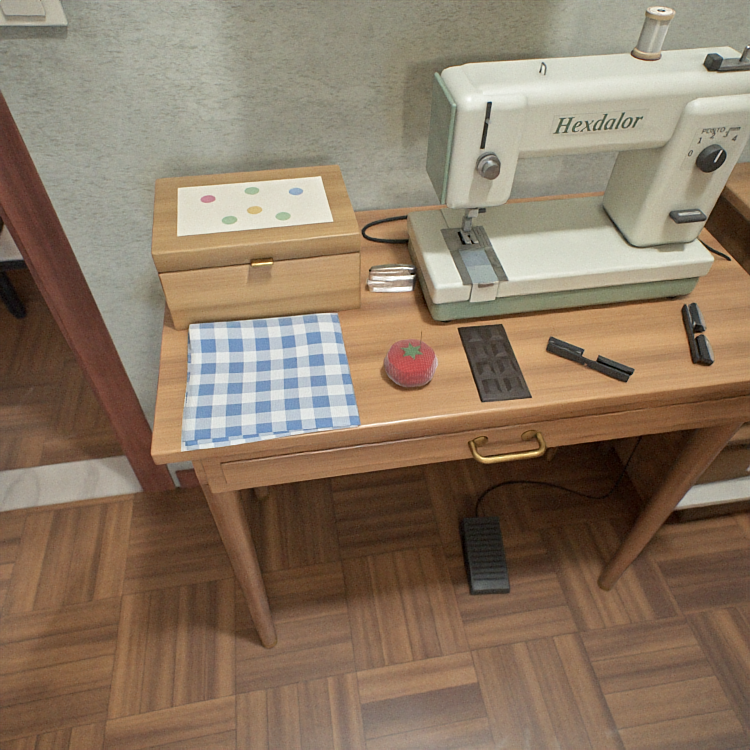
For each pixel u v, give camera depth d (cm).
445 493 151.4
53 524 143.7
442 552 140.8
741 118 69.3
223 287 76.1
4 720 116.8
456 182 69.9
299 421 69.4
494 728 117.1
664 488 105.9
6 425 162.8
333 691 120.7
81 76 79.8
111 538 141.5
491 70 66.5
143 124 85.4
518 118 65.3
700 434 94.4
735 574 139.3
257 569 100.5
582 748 115.4
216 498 80.3
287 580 135.5
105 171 89.4
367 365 76.4
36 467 154.2
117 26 76.4
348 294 81.2
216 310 78.5
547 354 78.4
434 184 74.0
